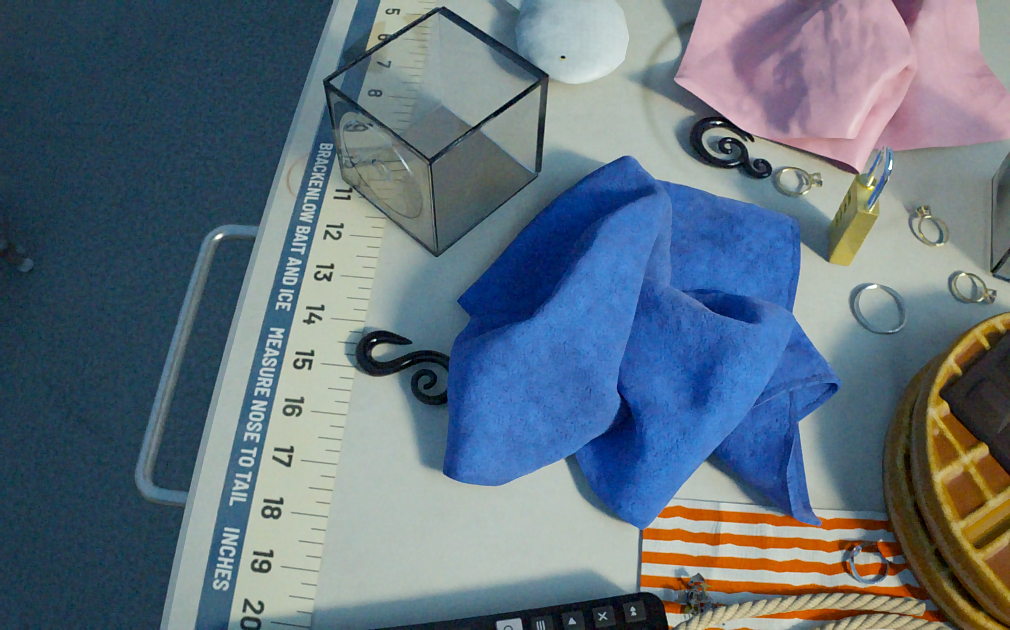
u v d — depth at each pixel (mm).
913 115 510
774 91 509
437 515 394
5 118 1602
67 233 1466
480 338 394
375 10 552
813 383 412
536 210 478
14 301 1393
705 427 384
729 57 537
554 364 390
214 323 1390
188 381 1338
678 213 470
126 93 1635
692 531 393
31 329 1368
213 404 416
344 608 371
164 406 436
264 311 441
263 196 1518
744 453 398
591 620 353
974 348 405
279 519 387
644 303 413
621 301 398
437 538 389
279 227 467
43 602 1149
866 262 472
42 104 1620
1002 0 606
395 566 381
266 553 379
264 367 424
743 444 400
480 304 440
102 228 1473
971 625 358
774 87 510
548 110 515
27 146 1565
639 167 449
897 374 439
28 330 1367
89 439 1280
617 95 524
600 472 398
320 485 396
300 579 375
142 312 1394
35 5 1778
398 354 432
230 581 372
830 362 440
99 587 1169
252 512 388
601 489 394
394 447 409
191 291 468
